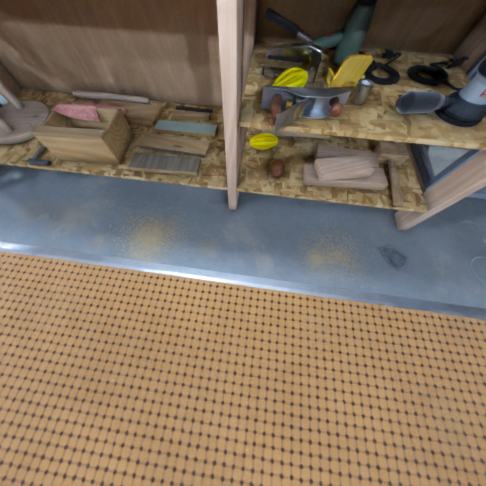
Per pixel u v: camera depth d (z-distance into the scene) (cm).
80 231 90.0
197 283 79.2
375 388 64.3
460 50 72.0
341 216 94.3
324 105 57.4
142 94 106.2
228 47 39.8
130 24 80.8
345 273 81.9
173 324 72.5
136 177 83.1
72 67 98.8
